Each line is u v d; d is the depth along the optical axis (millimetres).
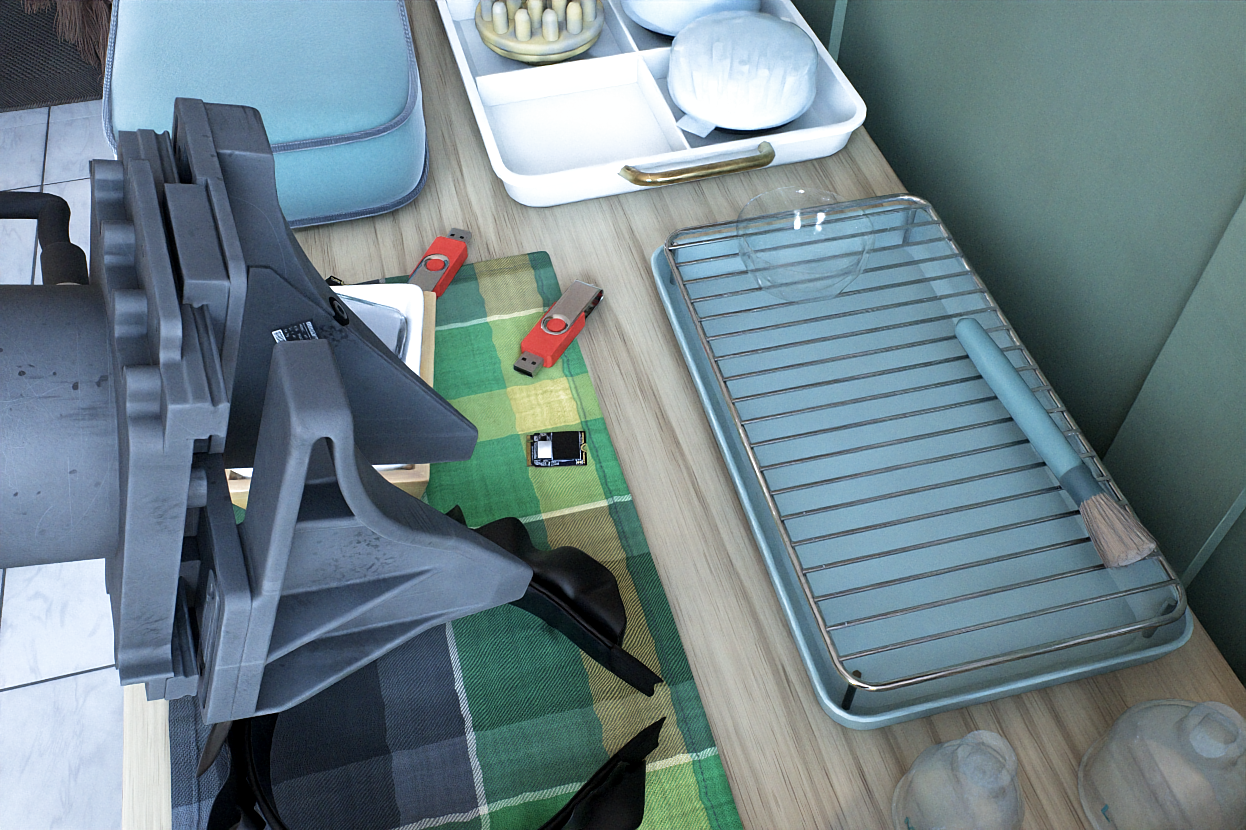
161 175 230
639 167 677
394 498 242
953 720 479
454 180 712
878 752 469
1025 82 628
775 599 516
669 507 549
